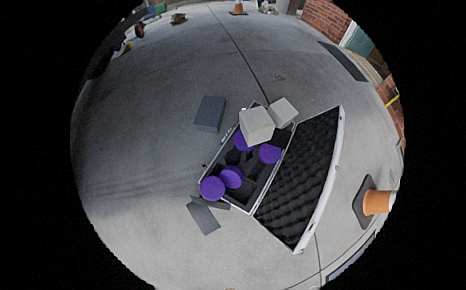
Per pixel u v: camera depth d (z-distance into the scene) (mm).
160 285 244
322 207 197
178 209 412
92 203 348
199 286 278
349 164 495
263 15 1286
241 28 981
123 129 527
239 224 404
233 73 678
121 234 327
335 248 338
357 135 563
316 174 256
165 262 313
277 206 313
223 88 629
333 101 645
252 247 369
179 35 931
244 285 293
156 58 767
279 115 408
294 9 1371
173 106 582
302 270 311
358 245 316
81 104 626
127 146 494
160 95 610
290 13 1455
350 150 524
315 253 342
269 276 311
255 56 760
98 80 742
